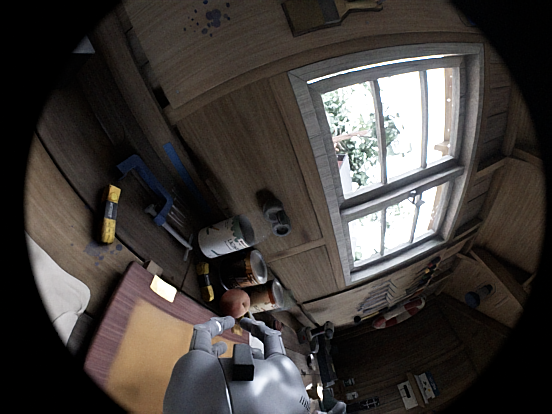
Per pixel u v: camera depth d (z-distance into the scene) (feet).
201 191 1.421
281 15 0.786
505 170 1.770
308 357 2.810
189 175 1.324
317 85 1.257
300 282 2.535
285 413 0.230
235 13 0.748
